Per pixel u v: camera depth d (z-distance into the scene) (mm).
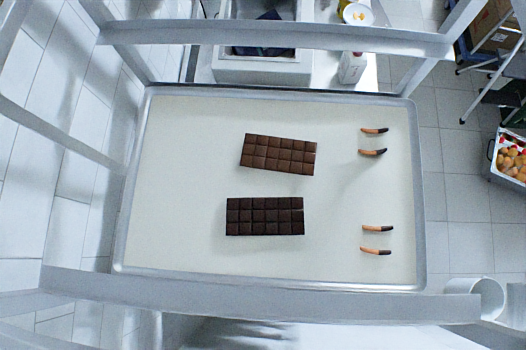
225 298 346
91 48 486
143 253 542
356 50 435
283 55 1015
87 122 497
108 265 585
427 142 1914
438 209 1796
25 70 346
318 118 609
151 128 608
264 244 544
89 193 515
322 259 535
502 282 1666
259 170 581
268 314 341
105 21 435
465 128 1938
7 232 332
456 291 1522
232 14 995
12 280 337
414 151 586
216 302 345
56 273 354
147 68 599
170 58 861
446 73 2054
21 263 355
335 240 544
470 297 340
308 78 911
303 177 576
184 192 571
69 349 178
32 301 311
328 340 1311
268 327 1486
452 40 430
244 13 1067
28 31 340
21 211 357
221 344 1175
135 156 588
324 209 559
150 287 350
